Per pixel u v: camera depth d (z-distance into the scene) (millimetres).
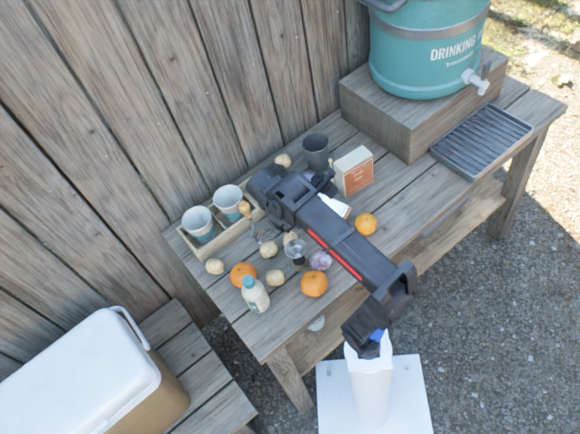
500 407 1621
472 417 1617
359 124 1452
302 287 1158
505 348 1729
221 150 1345
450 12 1071
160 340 1531
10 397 1136
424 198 1295
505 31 2729
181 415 1377
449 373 1710
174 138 1214
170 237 1359
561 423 1564
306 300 1178
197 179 1356
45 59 904
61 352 1183
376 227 1267
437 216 1270
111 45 967
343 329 1041
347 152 1436
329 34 1335
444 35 1115
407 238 1233
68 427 1072
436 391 1683
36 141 1052
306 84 1401
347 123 1505
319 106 1499
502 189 1751
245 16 1126
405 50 1172
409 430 1614
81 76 967
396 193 1324
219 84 1203
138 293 1498
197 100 1187
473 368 1707
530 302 1810
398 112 1289
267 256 1243
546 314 1775
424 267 1659
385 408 1449
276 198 791
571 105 2335
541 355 1695
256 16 1146
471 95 1340
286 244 1187
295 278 1218
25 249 1134
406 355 1759
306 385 1768
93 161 1106
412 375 1715
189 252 1319
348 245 752
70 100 983
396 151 1373
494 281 1881
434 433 1608
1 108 908
